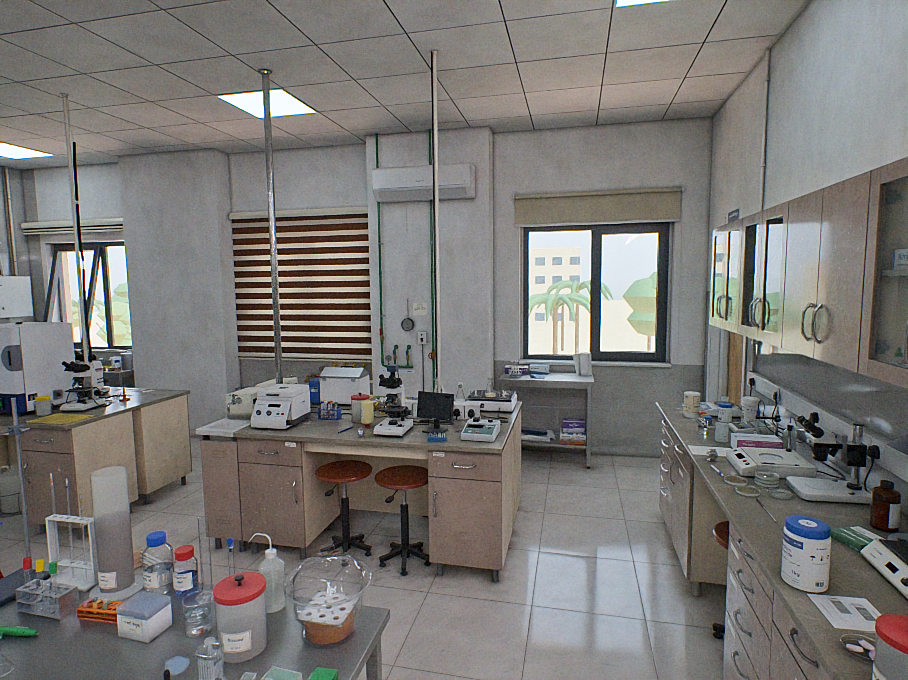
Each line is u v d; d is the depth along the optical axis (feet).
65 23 9.861
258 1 9.175
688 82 13.203
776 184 10.874
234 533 11.434
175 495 14.768
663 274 17.087
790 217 7.515
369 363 19.404
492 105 14.757
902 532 6.061
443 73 12.446
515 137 17.403
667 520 11.735
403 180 16.802
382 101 14.323
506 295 17.998
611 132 16.714
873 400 7.266
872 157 7.358
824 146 8.787
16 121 15.660
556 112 15.442
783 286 7.740
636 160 16.630
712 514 9.506
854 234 5.785
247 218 19.653
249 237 19.771
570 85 13.312
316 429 11.219
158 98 13.879
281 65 11.878
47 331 13.210
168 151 19.388
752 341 11.951
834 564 5.404
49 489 12.165
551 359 18.259
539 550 11.515
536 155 17.308
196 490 15.109
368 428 11.247
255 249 19.762
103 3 9.175
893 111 6.882
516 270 17.835
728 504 6.868
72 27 10.016
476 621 9.138
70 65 11.738
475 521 10.138
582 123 16.560
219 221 19.392
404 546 11.023
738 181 13.423
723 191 14.779
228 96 13.750
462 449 9.948
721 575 9.577
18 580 5.493
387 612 4.970
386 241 17.891
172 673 4.222
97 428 12.548
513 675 7.877
